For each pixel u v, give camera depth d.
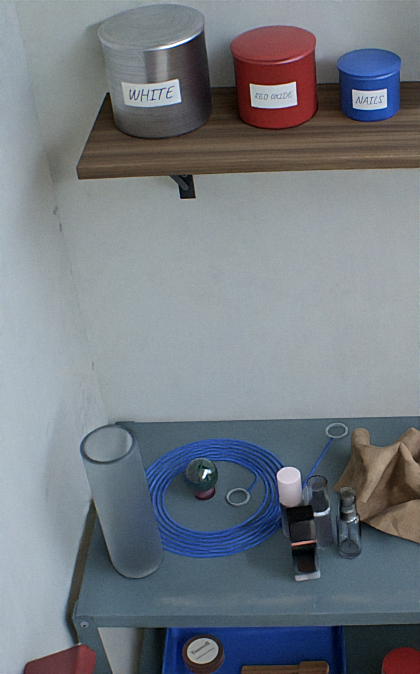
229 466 1.759
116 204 1.590
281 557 1.624
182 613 1.547
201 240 1.637
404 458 1.661
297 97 1.362
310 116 1.395
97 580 1.589
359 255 1.665
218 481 1.735
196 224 1.618
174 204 1.595
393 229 1.637
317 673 1.870
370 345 1.776
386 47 1.449
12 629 1.349
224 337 1.756
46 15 1.397
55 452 1.562
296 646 1.954
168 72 1.315
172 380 1.810
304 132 1.377
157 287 1.689
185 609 1.553
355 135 1.370
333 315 1.736
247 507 1.696
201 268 1.669
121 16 1.345
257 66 1.326
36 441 1.476
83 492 1.701
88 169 1.327
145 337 1.751
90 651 1.358
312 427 1.824
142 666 1.921
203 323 1.737
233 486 1.728
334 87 1.467
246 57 1.323
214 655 1.909
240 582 1.589
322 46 1.445
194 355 1.778
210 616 1.547
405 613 1.554
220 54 1.446
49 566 1.514
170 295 1.700
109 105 1.442
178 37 1.298
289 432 1.816
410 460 1.655
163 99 1.334
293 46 1.336
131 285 1.685
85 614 1.544
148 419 1.864
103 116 1.419
